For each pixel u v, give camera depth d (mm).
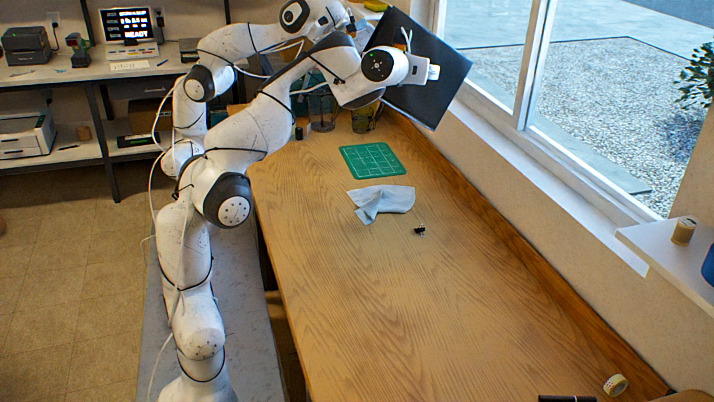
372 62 1174
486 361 1379
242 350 1650
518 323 1496
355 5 2506
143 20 3504
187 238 1142
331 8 1533
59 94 3758
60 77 3107
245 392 1521
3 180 3845
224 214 1101
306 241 1794
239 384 1543
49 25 3531
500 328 1478
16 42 3175
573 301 1500
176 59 3430
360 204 1987
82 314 2746
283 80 1183
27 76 3106
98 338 2613
